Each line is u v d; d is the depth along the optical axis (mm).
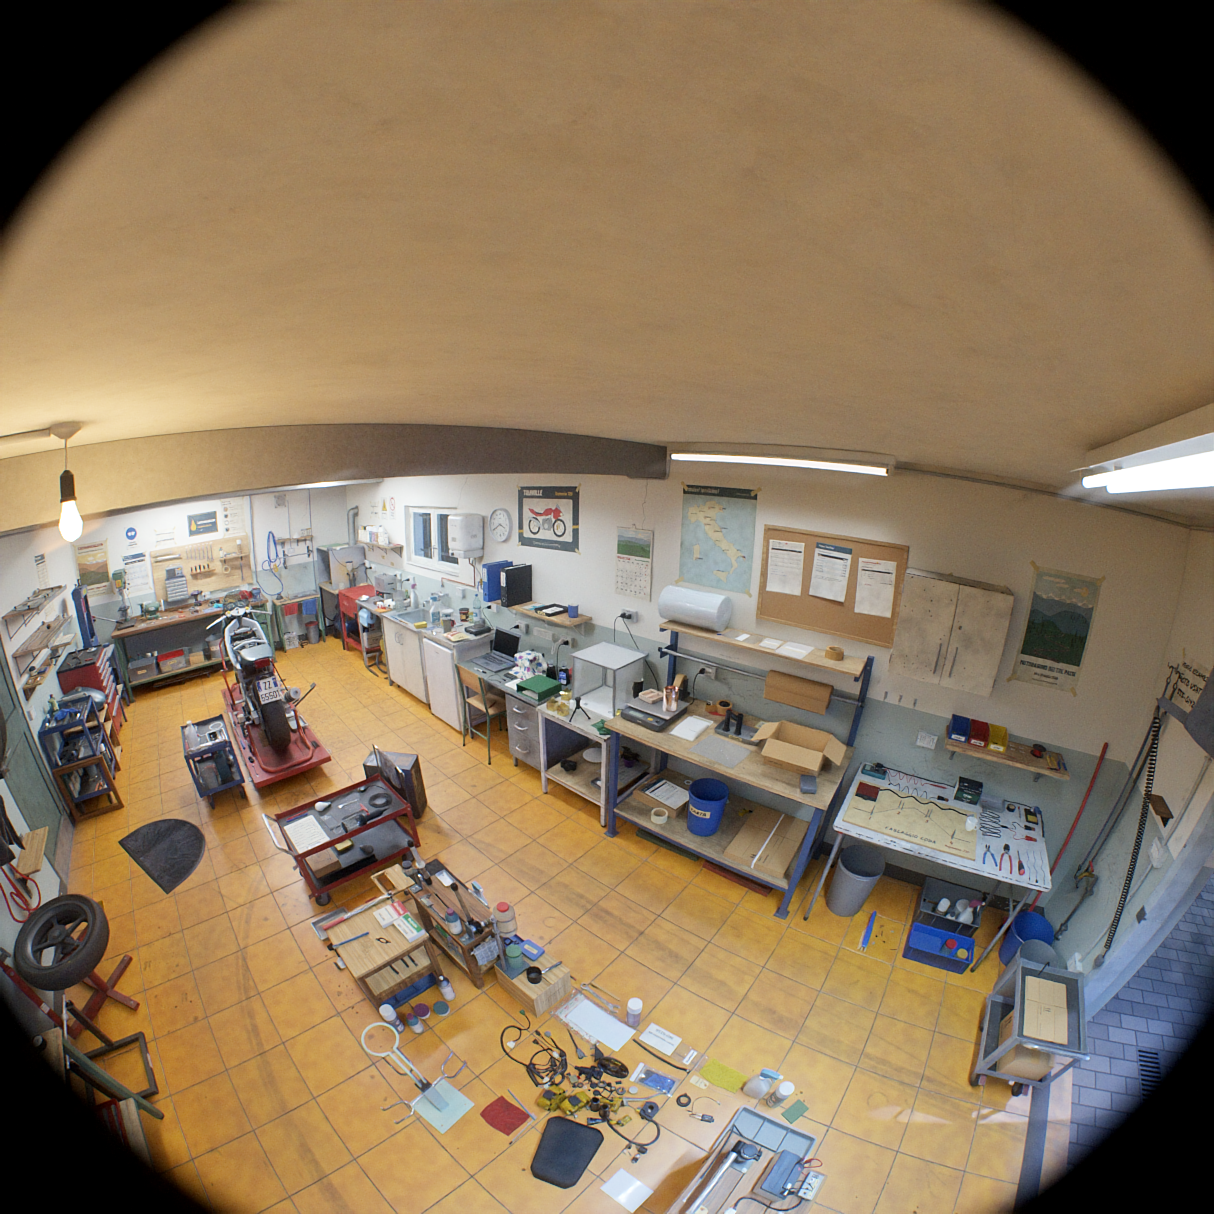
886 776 2274
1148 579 1260
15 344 172
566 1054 1447
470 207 258
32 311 149
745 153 188
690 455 2484
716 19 87
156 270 204
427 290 413
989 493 1766
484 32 94
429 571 5024
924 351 484
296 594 5988
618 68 125
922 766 2218
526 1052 1443
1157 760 1103
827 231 264
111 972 1053
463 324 545
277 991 1436
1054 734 1688
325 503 6128
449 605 4875
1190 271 100
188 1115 643
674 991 1802
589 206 268
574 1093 1261
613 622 3470
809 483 2379
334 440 1351
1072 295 214
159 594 4296
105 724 2665
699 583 2954
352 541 6176
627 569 3278
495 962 1824
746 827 2648
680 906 2370
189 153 107
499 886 2468
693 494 2848
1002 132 100
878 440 1451
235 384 627
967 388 589
